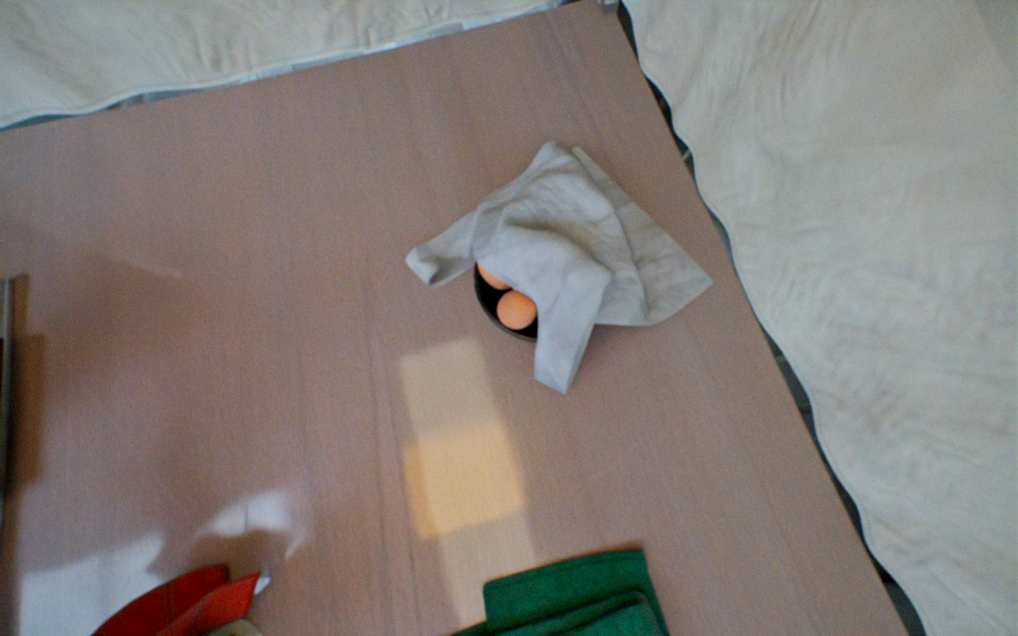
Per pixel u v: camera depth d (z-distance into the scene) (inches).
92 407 20.29
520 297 17.38
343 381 20.39
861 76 12.74
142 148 24.11
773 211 17.89
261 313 21.38
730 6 16.89
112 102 24.88
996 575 13.26
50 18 20.84
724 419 19.60
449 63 25.41
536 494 18.88
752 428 19.47
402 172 23.43
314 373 20.51
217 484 19.24
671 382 20.10
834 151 14.20
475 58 25.47
